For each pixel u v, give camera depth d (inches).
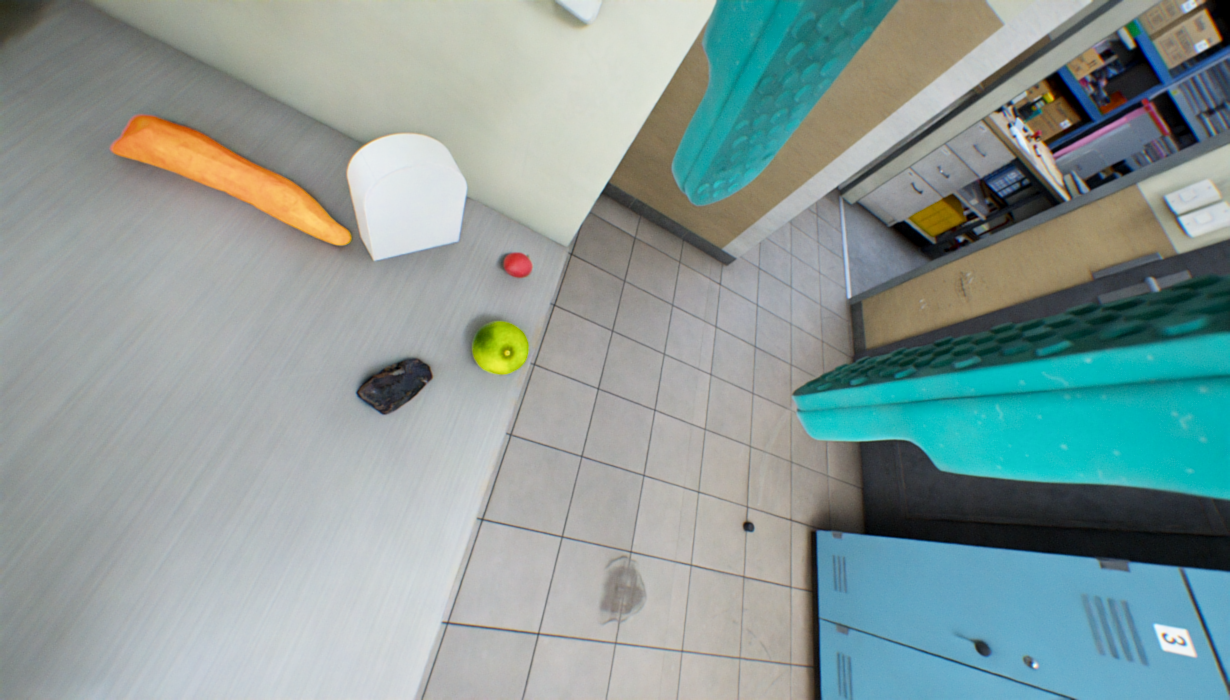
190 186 9.85
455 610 38.11
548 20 8.36
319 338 10.12
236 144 10.65
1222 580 29.83
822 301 87.59
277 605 8.24
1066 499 49.40
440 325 11.68
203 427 8.57
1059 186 101.44
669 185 61.60
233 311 9.46
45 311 8.01
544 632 41.10
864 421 2.42
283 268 10.24
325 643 8.39
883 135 48.32
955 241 133.31
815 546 61.86
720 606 51.69
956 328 68.50
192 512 8.09
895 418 2.18
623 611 45.59
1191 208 50.04
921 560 47.13
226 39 10.30
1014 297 63.85
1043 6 35.54
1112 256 55.21
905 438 2.22
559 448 48.22
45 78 9.19
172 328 8.84
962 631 41.61
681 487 54.77
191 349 8.88
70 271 8.37
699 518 54.47
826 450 71.95
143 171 9.50
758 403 67.39
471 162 12.30
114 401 8.07
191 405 8.59
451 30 8.95
